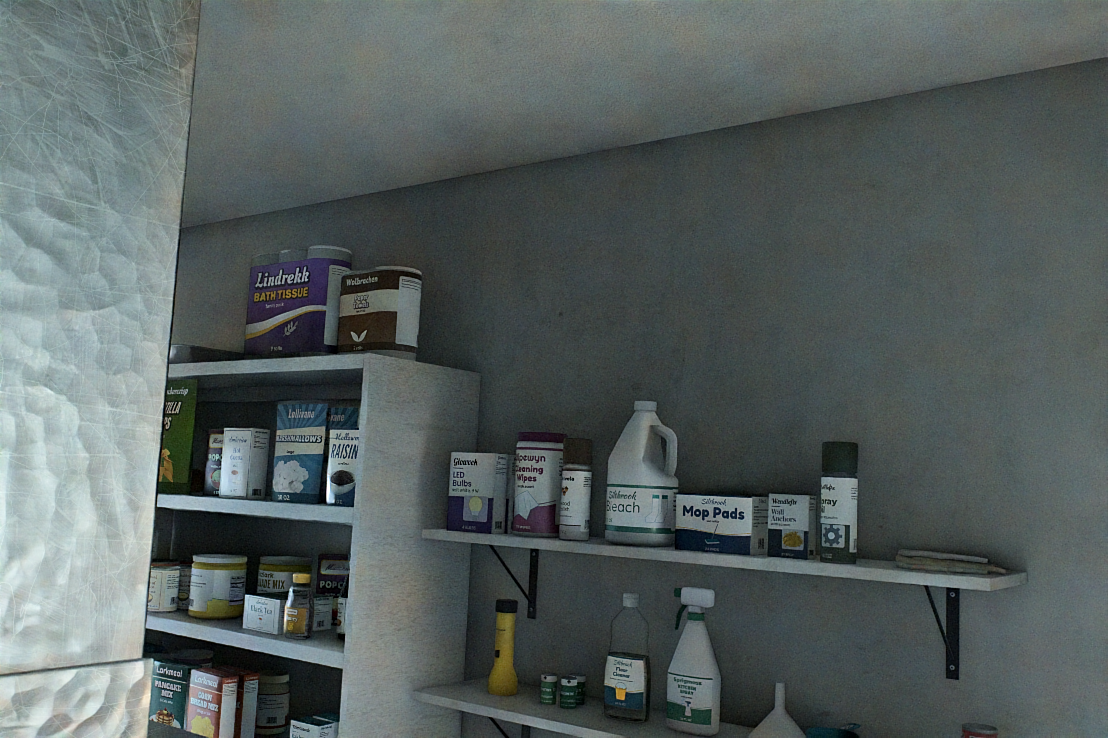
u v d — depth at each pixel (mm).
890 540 1874
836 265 1996
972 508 1797
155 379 636
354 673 2131
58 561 583
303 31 1806
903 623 1844
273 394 2906
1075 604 1686
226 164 2611
